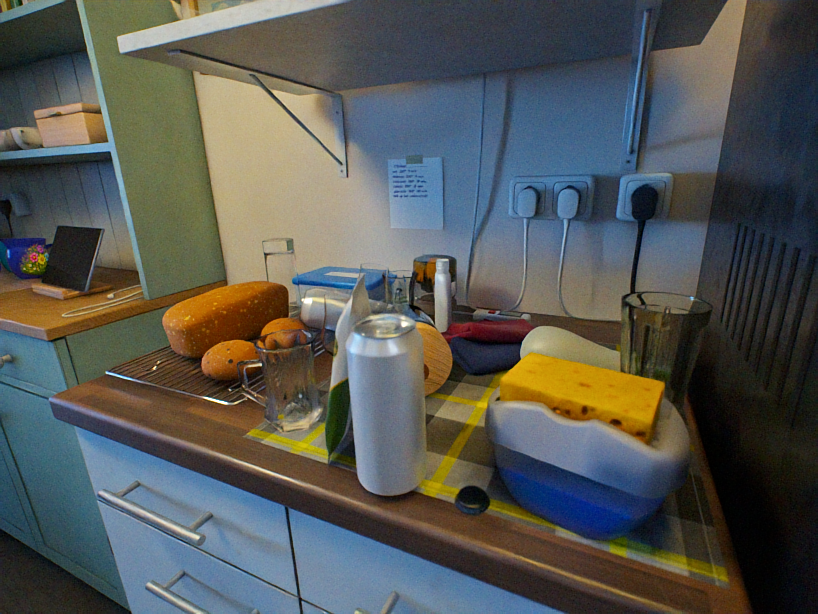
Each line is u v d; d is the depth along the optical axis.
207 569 0.557
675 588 0.288
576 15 0.493
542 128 0.772
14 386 1.014
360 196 0.971
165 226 1.048
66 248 1.139
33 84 1.332
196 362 0.668
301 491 0.396
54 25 1.004
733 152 0.534
